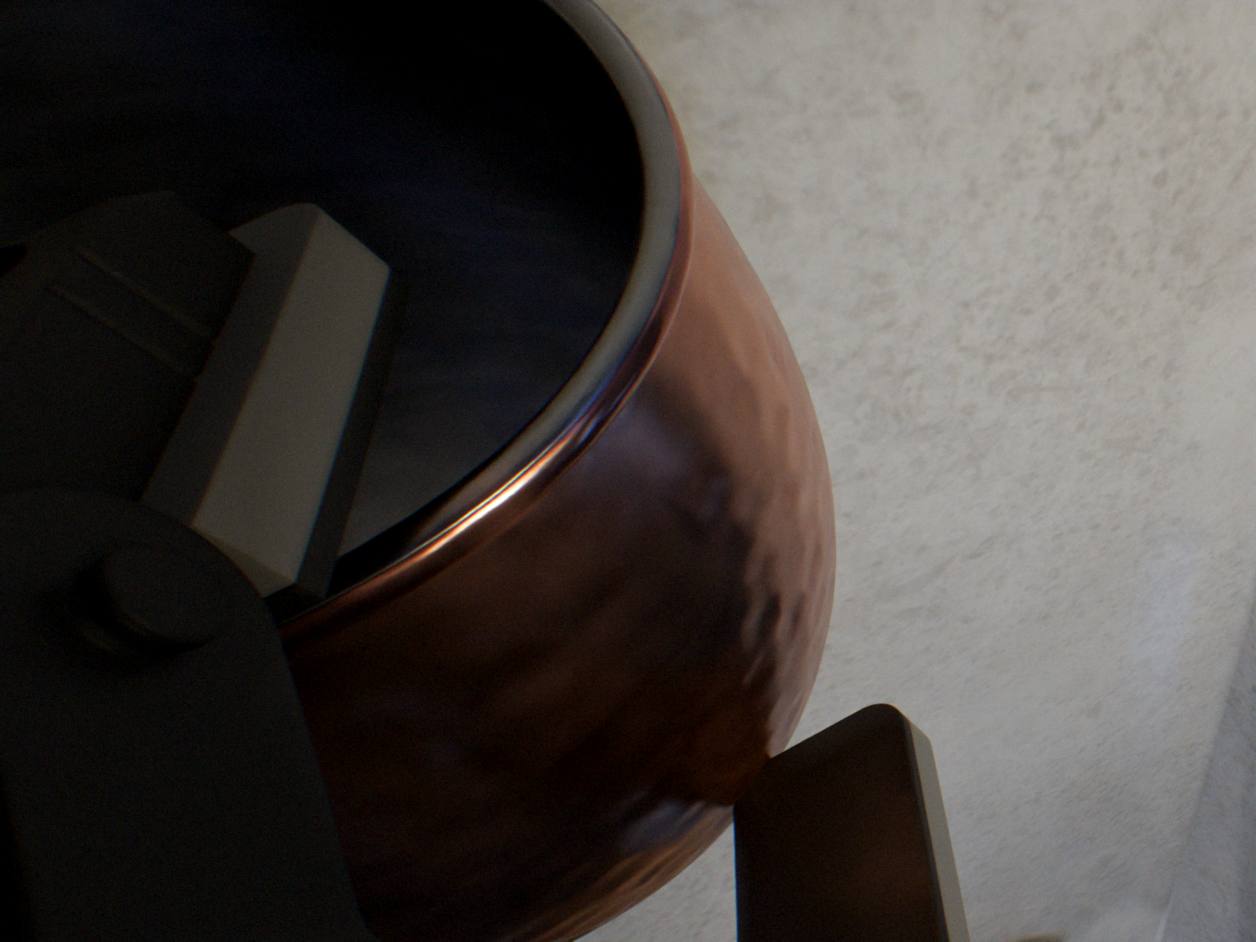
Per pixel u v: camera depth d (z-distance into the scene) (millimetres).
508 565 85
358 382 76
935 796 132
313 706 81
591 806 106
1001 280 217
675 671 105
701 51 156
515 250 154
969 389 235
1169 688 425
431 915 102
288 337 73
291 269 78
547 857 107
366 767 86
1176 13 195
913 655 302
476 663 87
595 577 92
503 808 98
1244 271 258
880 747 133
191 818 51
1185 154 220
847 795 131
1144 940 718
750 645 115
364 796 88
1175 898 666
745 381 107
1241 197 238
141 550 53
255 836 53
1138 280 239
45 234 72
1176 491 316
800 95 168
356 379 76
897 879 121
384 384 79
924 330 216
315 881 54
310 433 70
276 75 130
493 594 86
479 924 109
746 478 107
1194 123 215
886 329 210
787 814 132
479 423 173
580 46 104
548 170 141
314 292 77
